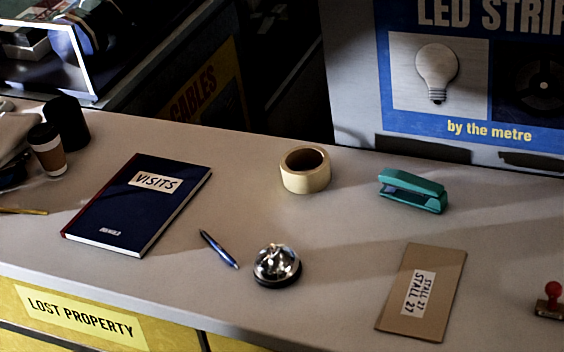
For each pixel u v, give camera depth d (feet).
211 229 4.648
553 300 3.705
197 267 4.400
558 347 3.626
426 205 4.493
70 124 5.410
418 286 4.030
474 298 3.935
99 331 4.821
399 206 4.578
